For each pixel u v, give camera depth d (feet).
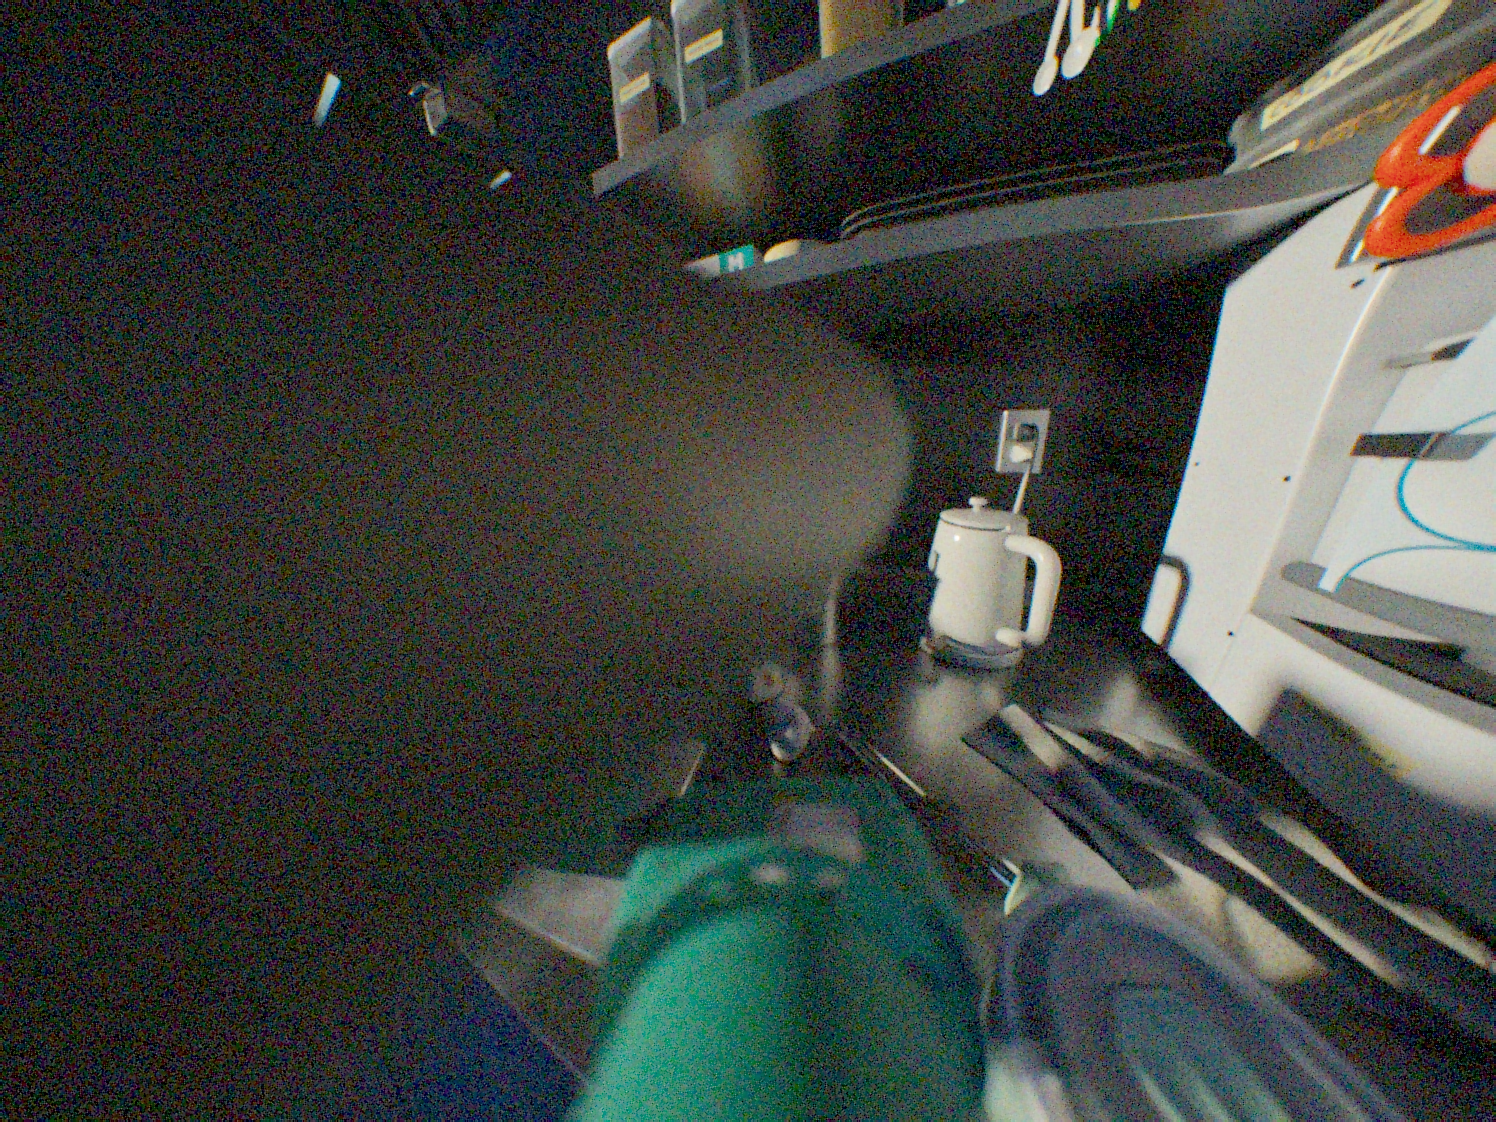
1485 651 0.559
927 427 2.282
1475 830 0.533
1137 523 1.927
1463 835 0.541
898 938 0.201
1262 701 0.890
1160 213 0.884
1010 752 1.151
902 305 1.754
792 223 2.075
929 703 1.425
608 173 1.594
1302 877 0.670
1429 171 0.564
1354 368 0.722
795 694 1.542
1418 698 0.601
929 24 0.939
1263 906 0.637
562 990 0.651
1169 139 1.243
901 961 0.196
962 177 1.636
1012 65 1.002
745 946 0.165
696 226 2.045
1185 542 1.292
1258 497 0.965
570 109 2.061
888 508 0.202
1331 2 0.868
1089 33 0.762
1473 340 0.601
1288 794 0.847
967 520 1.550
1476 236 0.609
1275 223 0.842
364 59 1.639
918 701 1.442
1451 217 0.603
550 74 1.811
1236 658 1.002
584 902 0.779
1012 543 1.437
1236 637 1.012
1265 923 0.580
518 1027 2.051
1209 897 0.656
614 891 0.804
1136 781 0.912
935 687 1.512
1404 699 0.603
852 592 2.491
